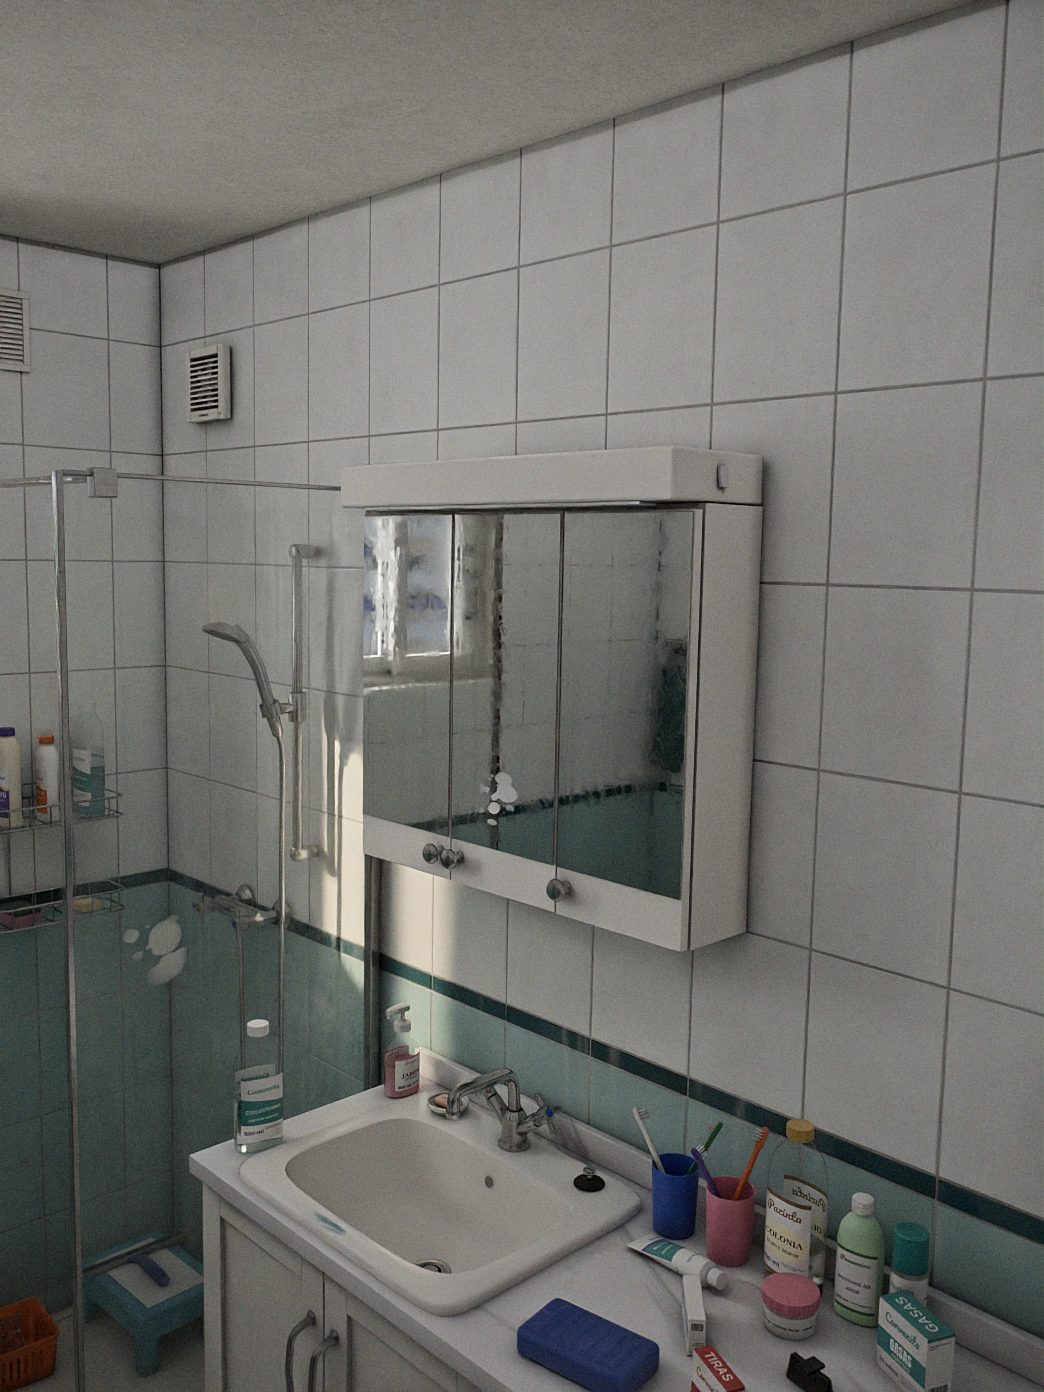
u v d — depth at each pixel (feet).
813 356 5.340
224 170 7.021
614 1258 5.646
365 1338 5.611
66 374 8.973
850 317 5.198
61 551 6.193
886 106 5.018
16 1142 9.256
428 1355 5.231
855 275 5.169
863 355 5.166
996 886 4.899
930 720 5.057
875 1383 4.821
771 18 4.914
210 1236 6.560
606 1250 5.709
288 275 8.159
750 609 5.560
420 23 5.019
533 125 6.191
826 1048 5.524
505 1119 6.535
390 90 5.755
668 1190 5.774
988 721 4.878
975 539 4.871
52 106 6.045
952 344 4.883
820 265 5.286
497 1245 6.395
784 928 5.646
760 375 5.542
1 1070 9.123
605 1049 6.515
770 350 5.495
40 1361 9.017
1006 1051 4.915
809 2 4.766
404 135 6.375
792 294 5.395
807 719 5.483
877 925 5.297
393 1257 5.527
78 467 9.101
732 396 5.659
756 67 5.408
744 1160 5.900
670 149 5.821
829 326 5.274
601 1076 6.555
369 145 6.542
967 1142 5.061
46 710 9.105
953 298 4.867
